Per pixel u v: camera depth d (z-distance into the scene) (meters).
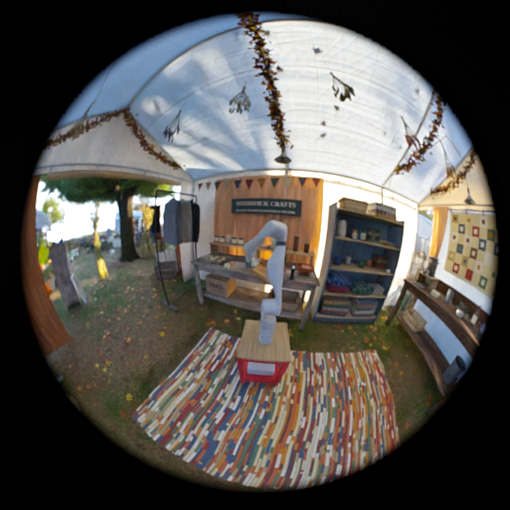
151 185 3.259
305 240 1.756
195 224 1.814
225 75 0.295
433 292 0.384
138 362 0.520
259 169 1.698
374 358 0.674
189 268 2.481
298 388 0.630
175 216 1.441
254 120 0.885
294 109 0.672
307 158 1.320
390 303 1.488
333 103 0.450
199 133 1.029
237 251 2.113
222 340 1.182
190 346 0.983
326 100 0.448
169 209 1.460
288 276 1.315
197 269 1.606
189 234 1.663
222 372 0.784
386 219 0.975
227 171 1.848
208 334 1.232
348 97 0.210
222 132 1.055
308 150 1.182
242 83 0.413
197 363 0.817
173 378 0.562
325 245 1.554
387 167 0.826
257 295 1.842
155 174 1.277
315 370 0.794
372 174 1.093
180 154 1.374
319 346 1.094
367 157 0.885
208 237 2.276
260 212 1.817
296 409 0.421
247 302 1.652
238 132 1.065
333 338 1.176
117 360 0.361
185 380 0.592
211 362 0.871
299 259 1.858
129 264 2.697
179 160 1.512
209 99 0.563
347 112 0.475
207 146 1.279
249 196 1.855
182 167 1.704
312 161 1.346
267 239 1.930
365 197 1.358
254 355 0.575
